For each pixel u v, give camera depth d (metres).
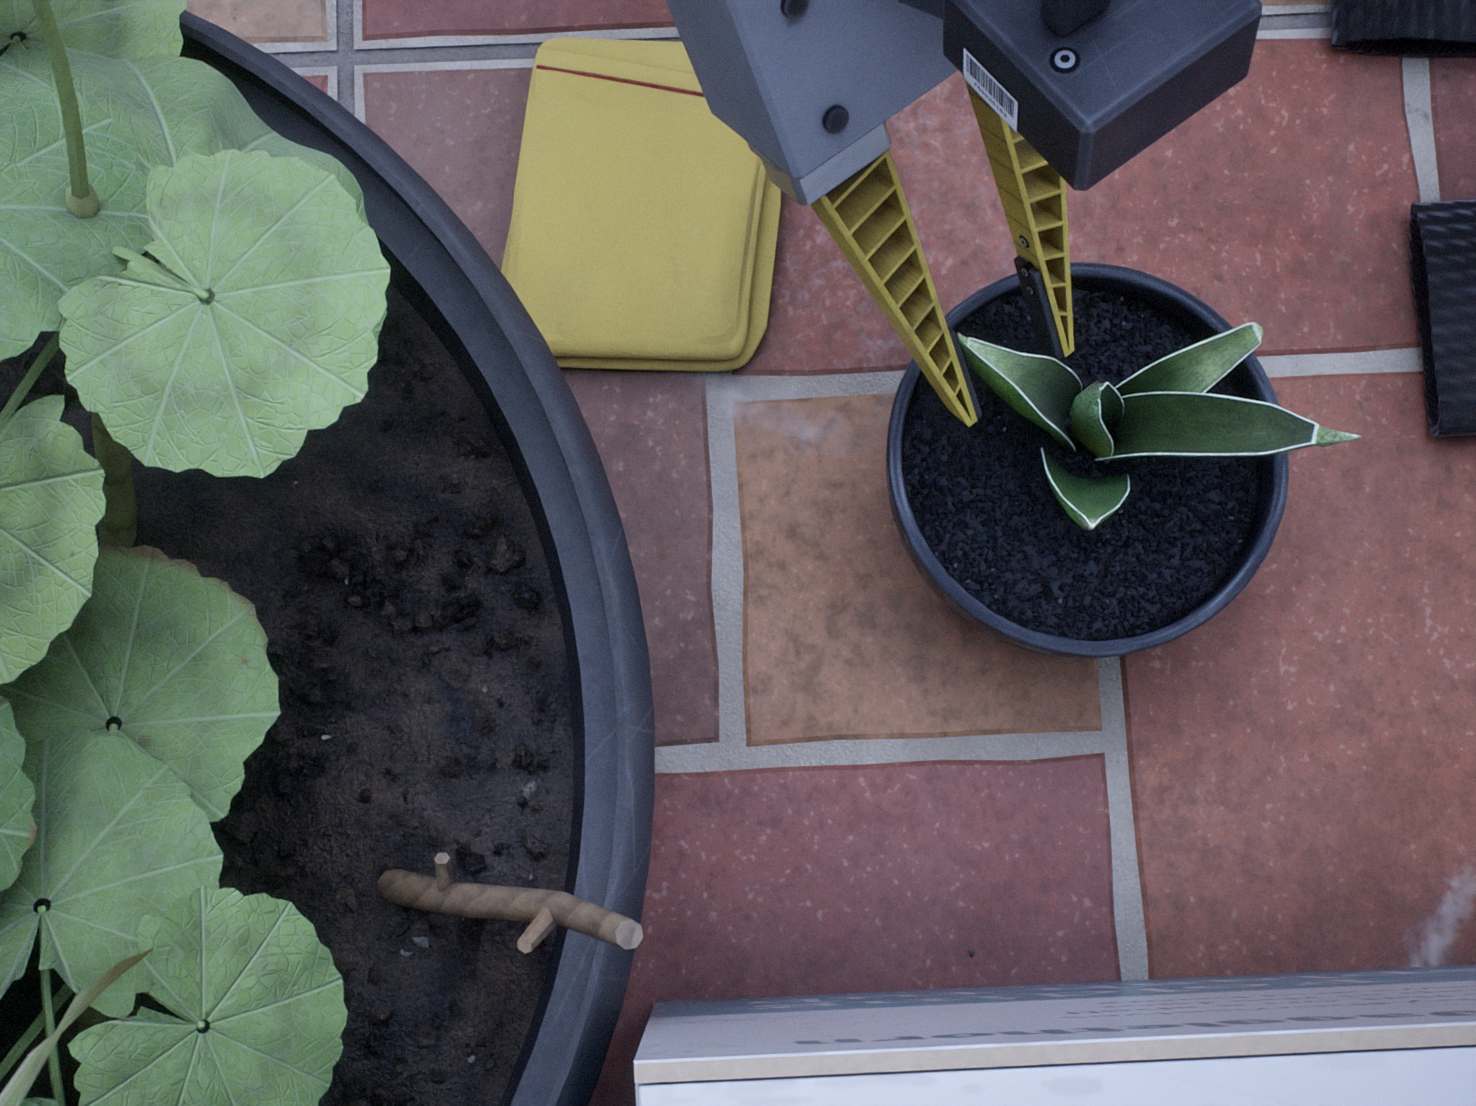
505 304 0.490
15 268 0.403
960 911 0.638
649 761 0.477
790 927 0.637
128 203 0.419
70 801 0.431
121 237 0.412
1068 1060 0.299
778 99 0.457
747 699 0.650
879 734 0.648
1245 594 0.657
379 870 0.495
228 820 0.498
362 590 0.514
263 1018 0.412
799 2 0.444
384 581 0.514
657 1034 0.388
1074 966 0.636
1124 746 0.649
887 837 0.642
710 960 0.635
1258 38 0.691
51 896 0.423
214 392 0.391
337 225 0.394
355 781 0.501
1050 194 0.535
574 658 0.499
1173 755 0.647
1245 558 0.583
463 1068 0.490
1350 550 0.659
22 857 0.426
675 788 0.644
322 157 0.478
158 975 0.402
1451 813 0.645
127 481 0.489
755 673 0.651
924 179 0.681
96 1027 0.398
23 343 0.397
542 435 0.502
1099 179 0.405
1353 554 0.659
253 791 0.504
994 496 0.593
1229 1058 0.300
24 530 0.412
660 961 0.635
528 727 0.505
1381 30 0.676
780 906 0.638
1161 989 0.526
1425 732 0.649
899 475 0.583
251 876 0.497
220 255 0.395
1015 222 0.544
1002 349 0.557
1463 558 0.659
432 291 0.510
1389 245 0.678
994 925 0.638
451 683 0.505
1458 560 0.659
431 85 0.685
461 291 0.508
